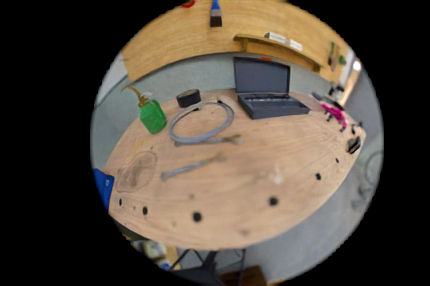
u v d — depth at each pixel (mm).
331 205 567
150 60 183
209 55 302
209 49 259
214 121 234
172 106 339
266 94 319
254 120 237
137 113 371
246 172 139
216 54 306
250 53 327
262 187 121
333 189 96
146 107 153
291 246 385
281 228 76
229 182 128
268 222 85
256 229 79
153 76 270
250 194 115
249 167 145
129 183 95
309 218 560
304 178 124
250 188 121
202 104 318
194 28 153
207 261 137
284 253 344
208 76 392
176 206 94
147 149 165
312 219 539
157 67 231
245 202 107
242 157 159
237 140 187
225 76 415
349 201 463
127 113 323
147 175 119
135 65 150
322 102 487
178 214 86
